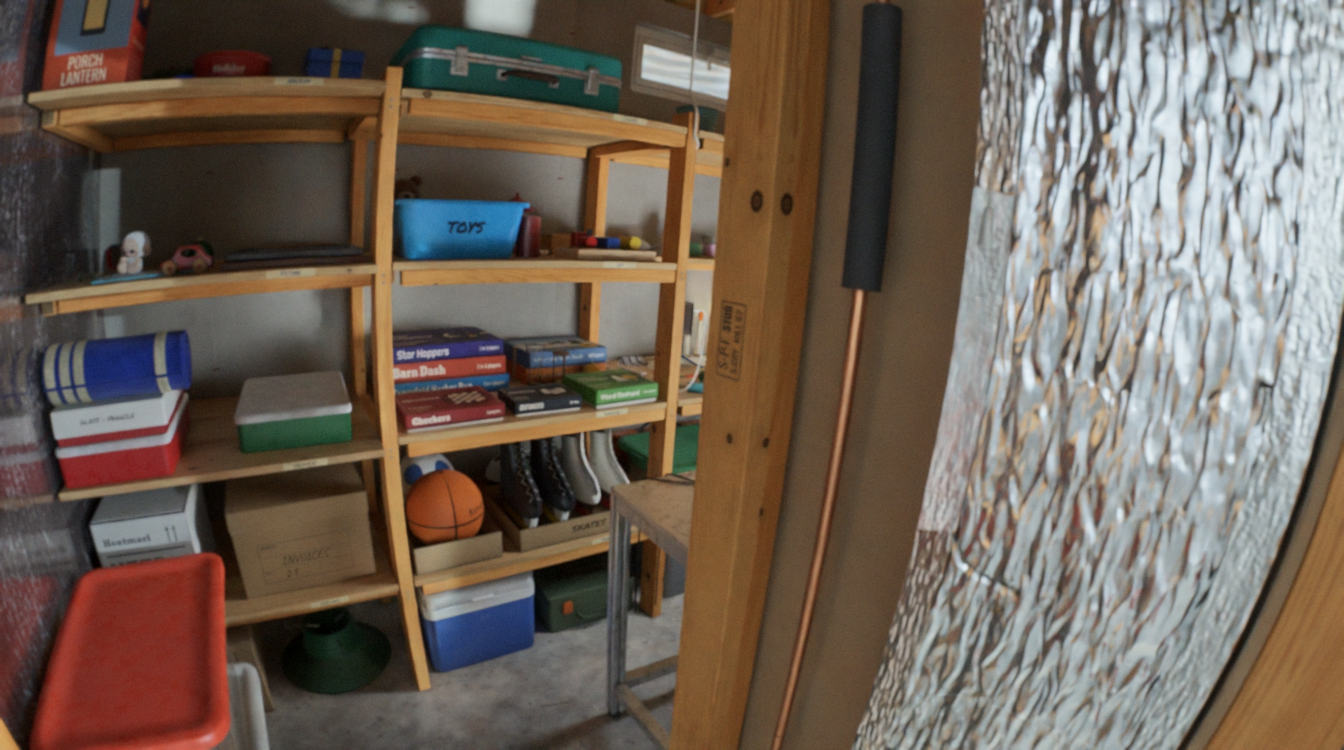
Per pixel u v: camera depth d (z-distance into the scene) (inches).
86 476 34.40
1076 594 15.43
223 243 56.87
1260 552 10.70
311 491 54.62
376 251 48.93
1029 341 16.29
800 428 28.88
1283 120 9.03
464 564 63.66
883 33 19.75
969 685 18.62
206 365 58.98
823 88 24.07
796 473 29.38
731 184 25.74
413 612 59.91
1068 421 15.48
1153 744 12.83
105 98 29.28
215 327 58.72
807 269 26.30
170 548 42.69
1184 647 12.38
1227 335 11.41
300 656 60.88
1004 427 17.24
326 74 43.03
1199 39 10.27
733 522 28.16
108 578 33.94
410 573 58.72
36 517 27.81
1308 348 9.46
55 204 32.84
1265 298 10.43
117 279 35.55
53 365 31.23
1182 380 12.58
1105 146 13.32
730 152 25.52
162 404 38.32
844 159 24.80
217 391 60.57
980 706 18.25
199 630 32.22
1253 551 10.87
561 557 70.73
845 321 26.02
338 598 54.06
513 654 72.00
